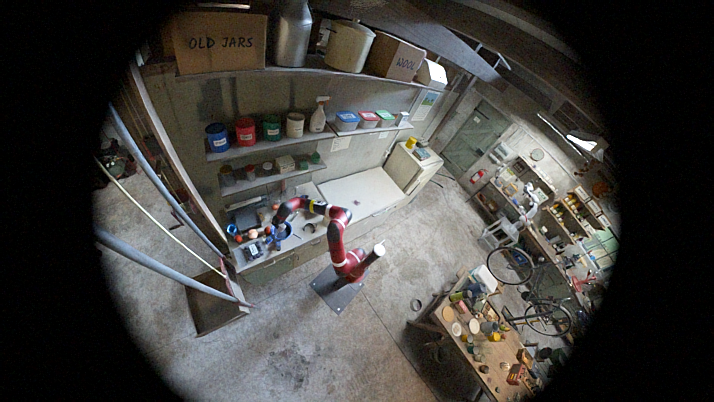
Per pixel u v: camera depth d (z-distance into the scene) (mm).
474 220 3814
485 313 1642
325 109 1281
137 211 1731
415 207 3430
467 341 1369
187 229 1900
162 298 1380
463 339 1413
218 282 1324
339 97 1261
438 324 1940
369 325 1964
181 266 1644
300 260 1898
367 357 1733
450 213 3671
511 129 3121
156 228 1739
